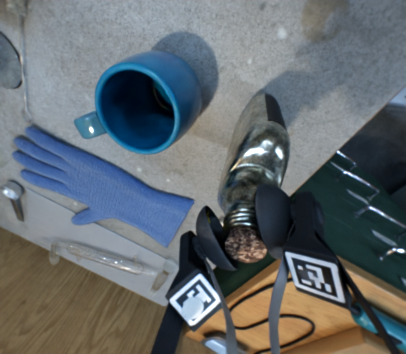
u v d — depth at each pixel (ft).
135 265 1.694
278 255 0.336
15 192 1.429
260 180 0.438
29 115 1.105
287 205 0.343
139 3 0.754
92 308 1.887
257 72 0.789
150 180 1.191
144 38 0.811
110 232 1.527
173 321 0.309
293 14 0.679
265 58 0.760
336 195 1.863
